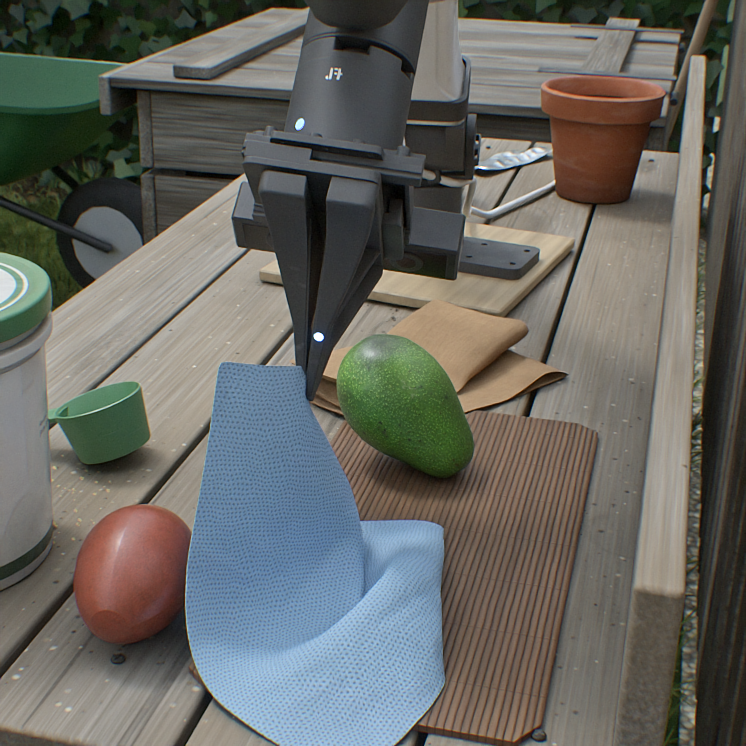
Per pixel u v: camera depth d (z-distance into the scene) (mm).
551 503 732
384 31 582
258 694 561
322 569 637
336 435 807
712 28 3664
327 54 580
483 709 559
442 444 736
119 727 548
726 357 2013
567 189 1339
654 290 1087
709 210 3709
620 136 1291
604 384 900
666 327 674
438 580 617
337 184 539
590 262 1154
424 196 1076
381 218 578
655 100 1282
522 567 667
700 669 1730
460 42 2242
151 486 748
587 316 1025
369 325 997
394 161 547
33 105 3465
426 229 665
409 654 572
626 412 857
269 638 602
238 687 567
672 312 695
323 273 575
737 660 1209
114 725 549
